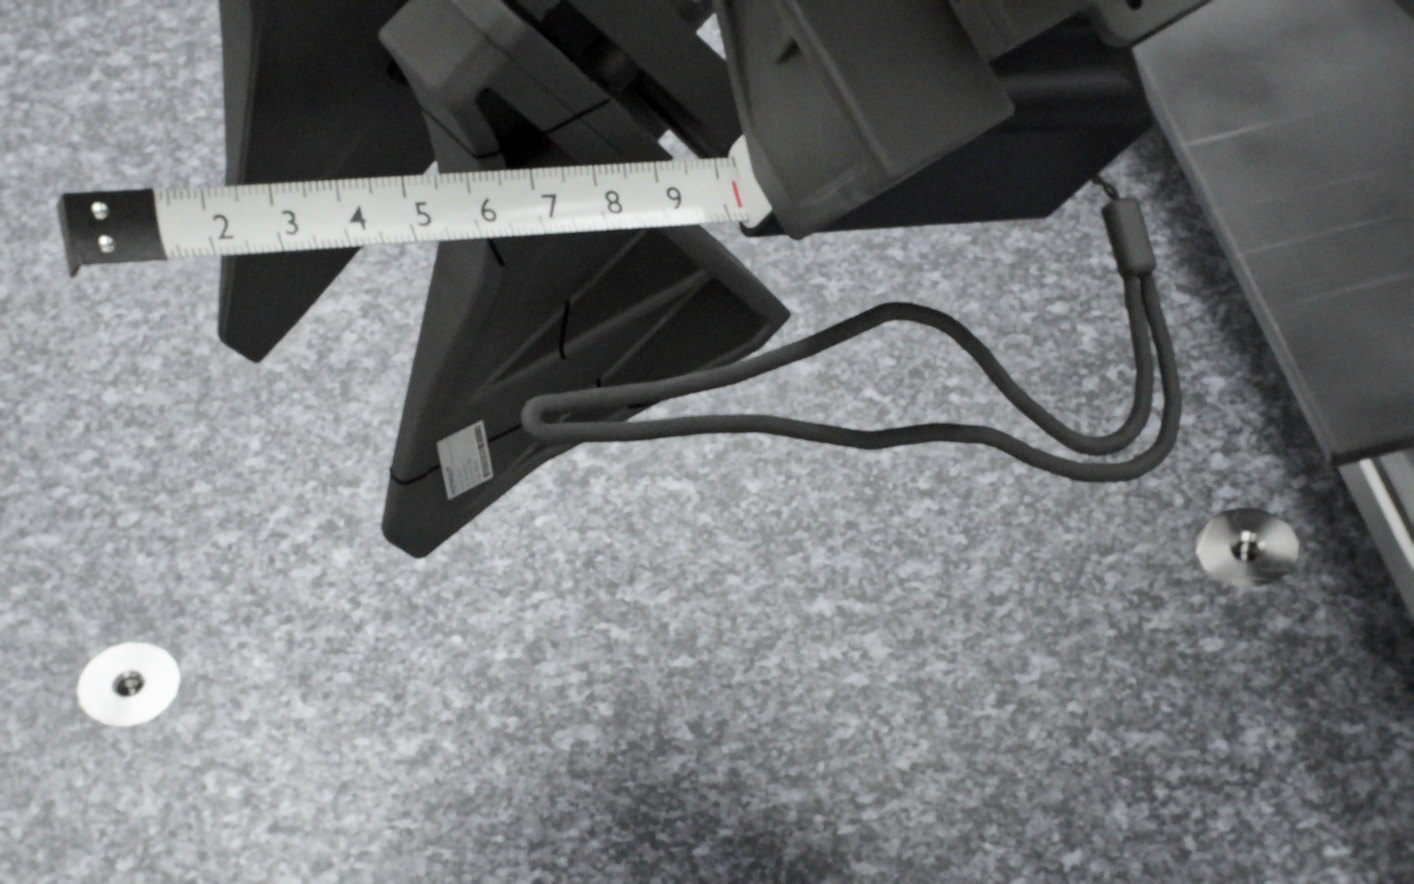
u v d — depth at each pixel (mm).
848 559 724
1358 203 713
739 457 743
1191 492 728
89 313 783
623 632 716
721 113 591
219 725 709
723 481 739
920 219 531
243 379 767
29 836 696
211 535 740
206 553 737
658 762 696
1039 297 765
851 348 760
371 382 764
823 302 768
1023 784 686
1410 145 722
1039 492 731
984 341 758
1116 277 767
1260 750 687
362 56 632
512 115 562
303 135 635
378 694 711
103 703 715
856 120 436
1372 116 728
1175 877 670
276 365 769
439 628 721
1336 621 705
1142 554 719
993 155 512
